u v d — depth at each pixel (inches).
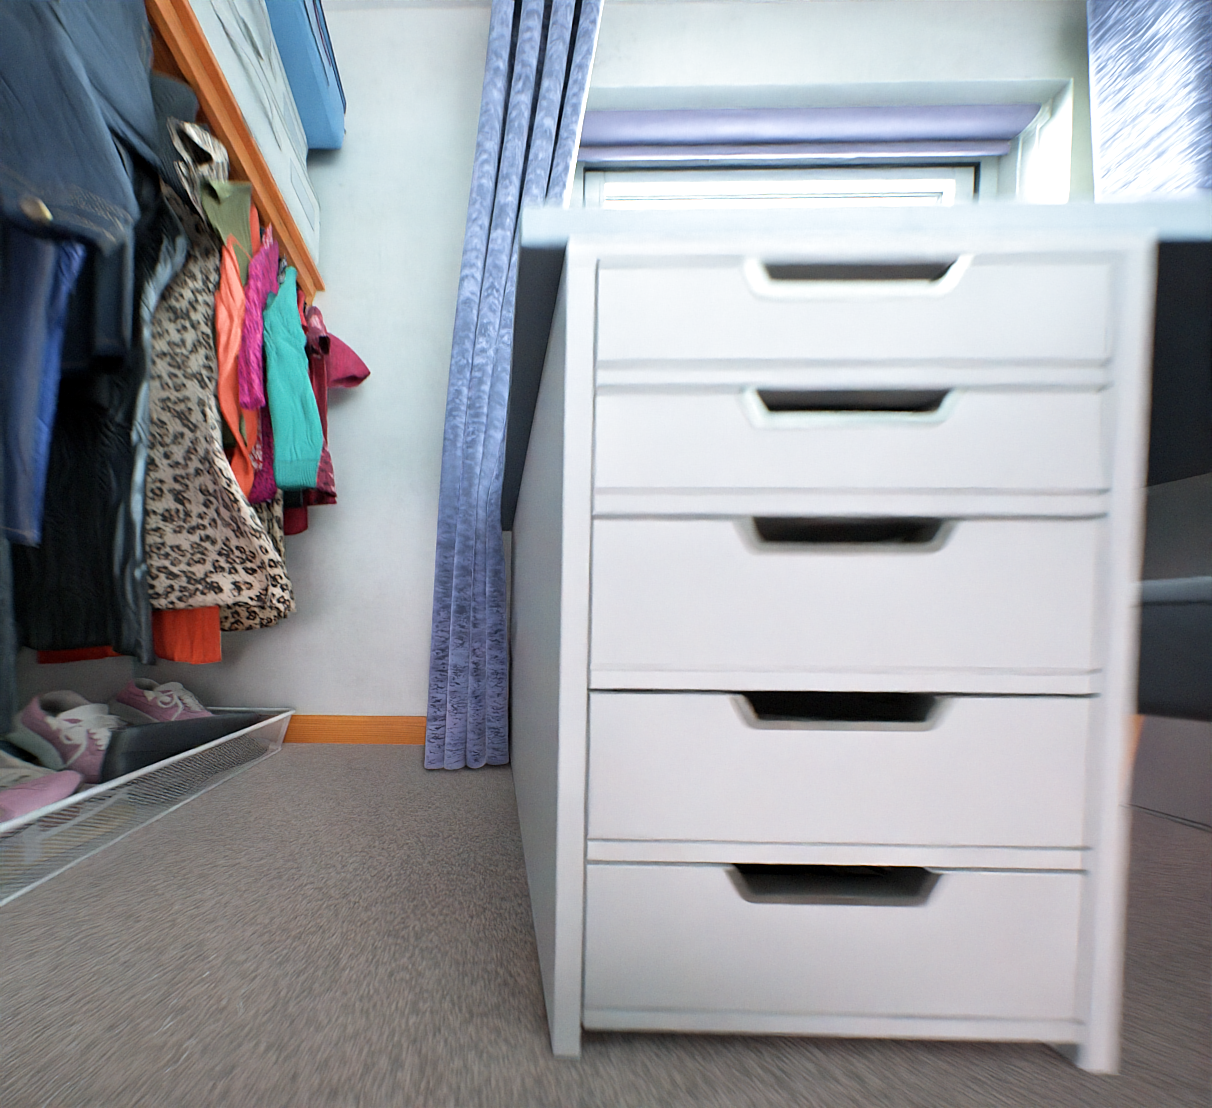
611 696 8.05
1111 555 7.78
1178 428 14.79
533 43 24.11
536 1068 8.07
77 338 15.15
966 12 30.07
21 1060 8.14
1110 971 7.94
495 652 24.90
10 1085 7.70
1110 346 7.80
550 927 8.77
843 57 30.30
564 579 7.99
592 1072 8.01
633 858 8.11
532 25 24.04
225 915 12.33
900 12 30.16
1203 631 9.24
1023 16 30.00
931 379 7.82
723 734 8.03
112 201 10.37
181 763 20.48
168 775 19.84
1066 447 7.79
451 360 24.70
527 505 16.35
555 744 8.45
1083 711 7.89
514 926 11.97
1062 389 7.91
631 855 8.11
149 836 17.01
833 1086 7.79
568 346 7.89
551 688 9.12
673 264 7.86
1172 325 9.92
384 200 31.14
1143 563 20.59
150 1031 8.75
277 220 25.34
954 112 31.04
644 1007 8.17
